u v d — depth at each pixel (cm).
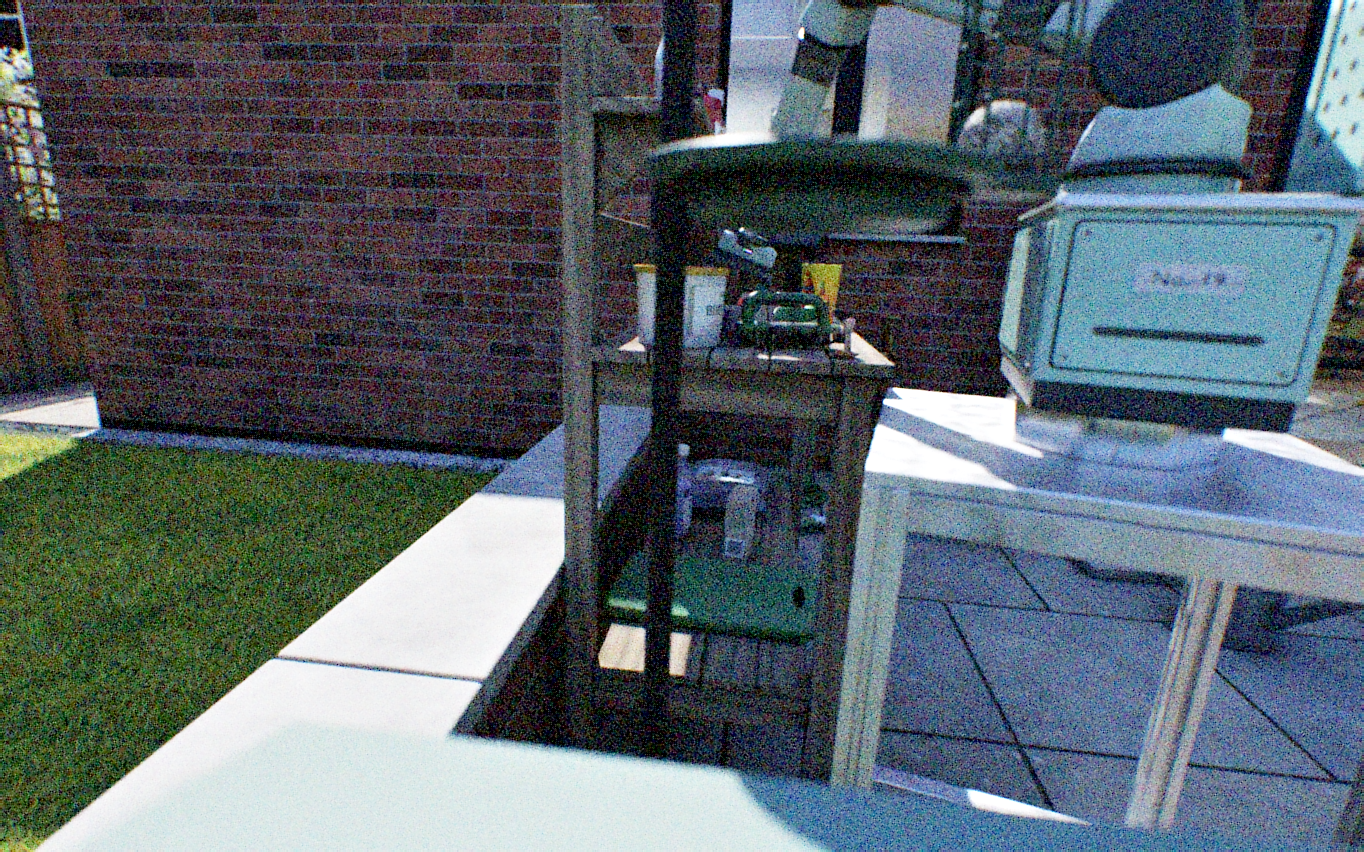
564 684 123.3
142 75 305.8
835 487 97.1
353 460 322.3
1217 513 50.5
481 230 304.3
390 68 291.5
